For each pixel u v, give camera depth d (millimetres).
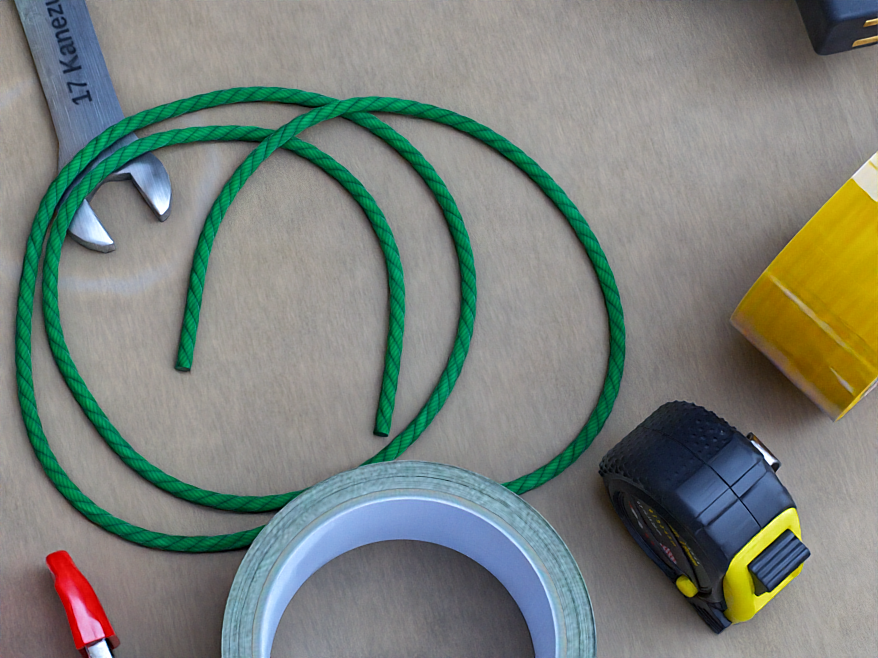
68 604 571
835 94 669
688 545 558
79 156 632
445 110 653
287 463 614
